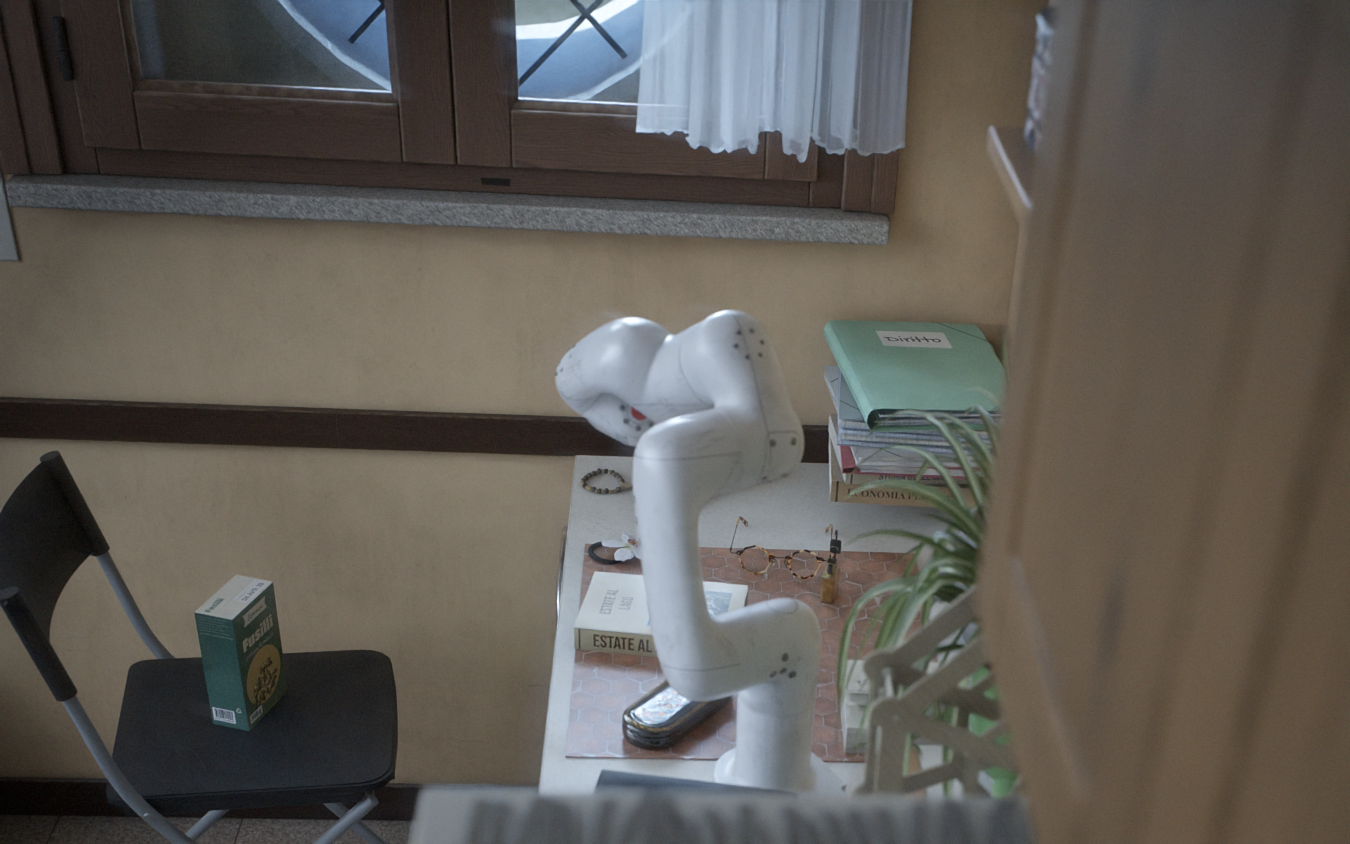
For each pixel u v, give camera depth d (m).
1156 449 0.538
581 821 0.815
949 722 1.542
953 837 0.823
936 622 1.383
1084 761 0.635
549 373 2.718
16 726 3.033
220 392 2.703
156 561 2.865
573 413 2.759
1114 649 0.585
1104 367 0.613
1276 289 0.433
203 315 2.631
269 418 2.716
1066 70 0.669
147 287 2.601
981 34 2.465
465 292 2.636
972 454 1.511
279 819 3.168
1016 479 0.755
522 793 0.829
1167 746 0.522
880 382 2.465
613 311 2.667
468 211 2.516
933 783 1.475
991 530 0.811
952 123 2.534
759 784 1.892
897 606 1.628
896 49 2.452
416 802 3.165
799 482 2.668
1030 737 0.719
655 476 1.666
